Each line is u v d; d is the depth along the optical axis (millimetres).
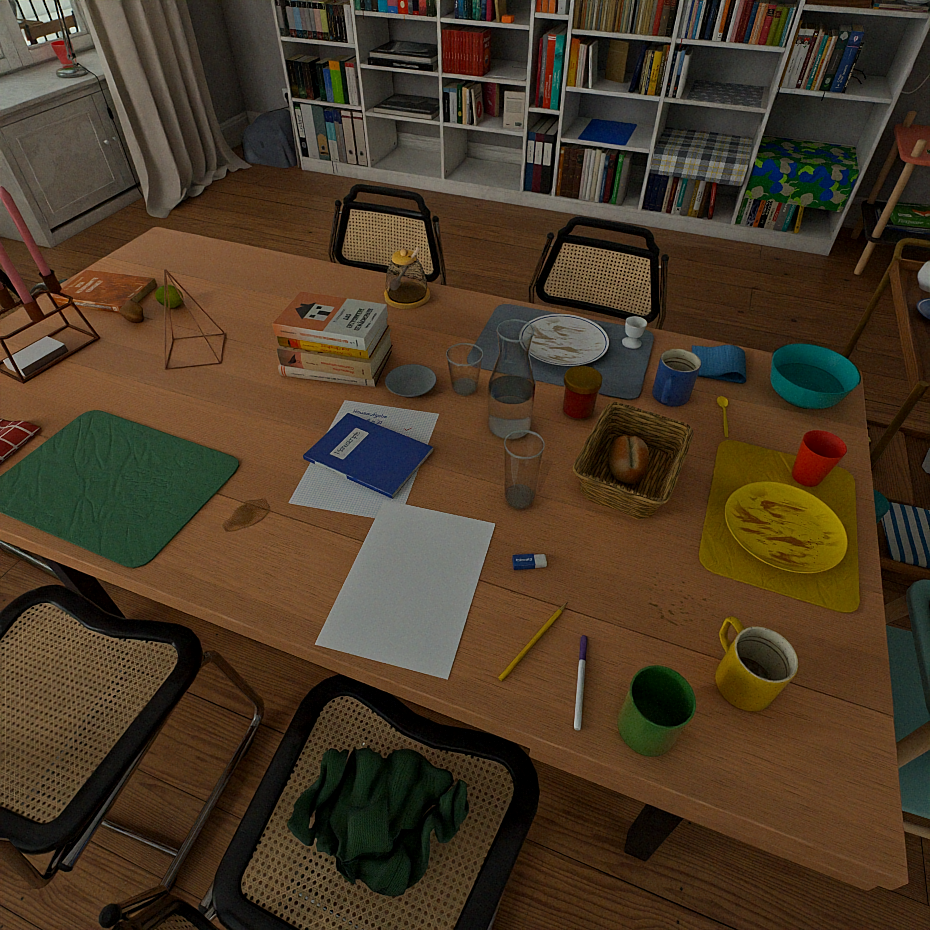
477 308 1590
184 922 826
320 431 1266
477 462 1205
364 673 911
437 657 921
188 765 1523
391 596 994
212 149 3974
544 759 883
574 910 1320
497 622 963
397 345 1476
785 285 3119
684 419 1294
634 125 3567
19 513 1109
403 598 991
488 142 4011
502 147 3992
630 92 3174
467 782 1076
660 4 2888
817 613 975
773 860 1385
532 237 3479
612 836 1417
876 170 3355
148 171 3662
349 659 920
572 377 1248
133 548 1056
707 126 3505
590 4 2986
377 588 1004
